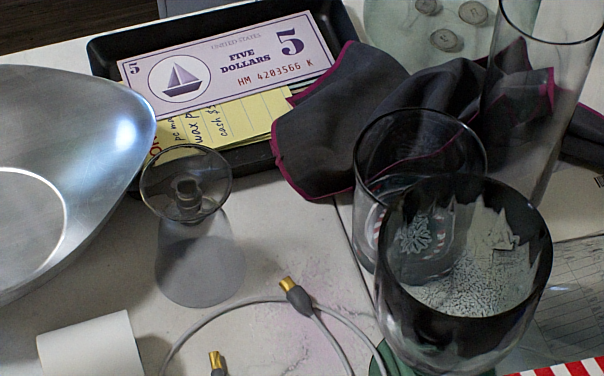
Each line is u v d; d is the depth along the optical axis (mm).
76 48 797
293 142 701
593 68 782
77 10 2099
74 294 673
